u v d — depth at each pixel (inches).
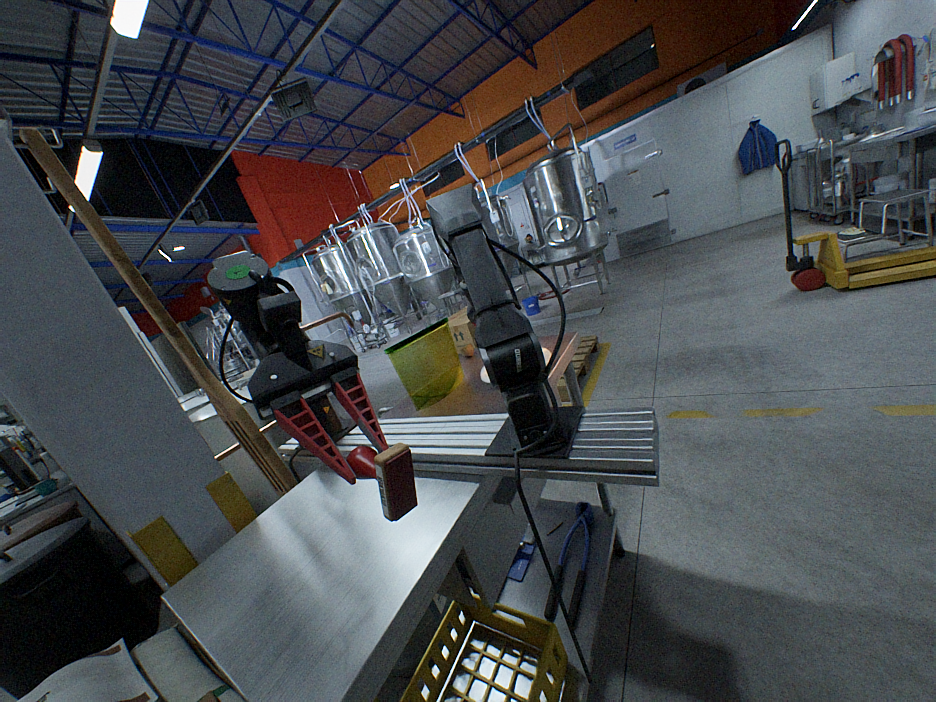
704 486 54.85
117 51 231.09
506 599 40.99
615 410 19.50
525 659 34.46
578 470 17.32
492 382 18.23
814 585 37.94
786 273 127.97
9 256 18.83
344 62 308.94
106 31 72.26
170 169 344.73
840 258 97.61
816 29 211.61
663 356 100.99
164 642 49.55
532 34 352.71
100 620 59.00
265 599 17.46
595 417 19.94
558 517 49.70
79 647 56.30
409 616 14.58
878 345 71.68
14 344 18.58
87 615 57.68
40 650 53.24
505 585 42.71
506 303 18.57
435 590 16.02
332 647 13.69
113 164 309.76
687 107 236.00
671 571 44.65
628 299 169.74
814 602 36.57
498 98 407.39
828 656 32.47
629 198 272.68
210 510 24.74
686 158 247.54
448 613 36.26
